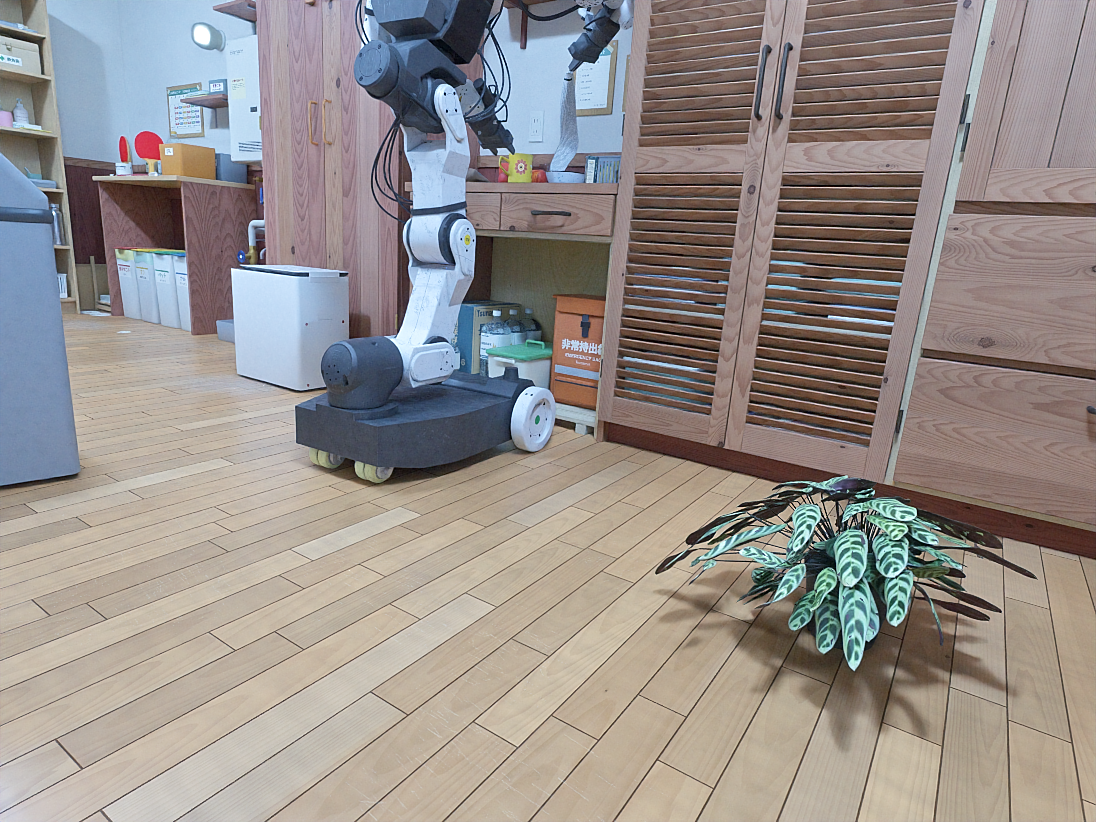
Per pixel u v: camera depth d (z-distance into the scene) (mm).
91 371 2683
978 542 1062
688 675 994
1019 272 1449
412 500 1586
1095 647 1143
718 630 1119
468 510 1549
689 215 1854
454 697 912
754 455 1921
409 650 1009
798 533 1005
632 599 1201
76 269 4346
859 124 1583
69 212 4349
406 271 2675
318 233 2868
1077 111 1352
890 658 1071
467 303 2689
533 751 824
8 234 1381
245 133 3404
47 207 1424
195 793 730
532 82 2687
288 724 841
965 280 1508
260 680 919
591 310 2294
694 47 1758
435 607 1132
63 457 1541
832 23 1573
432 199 1790
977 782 821
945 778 824
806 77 1618
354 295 2806
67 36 4159
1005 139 1426
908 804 780
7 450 1465
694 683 976
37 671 906
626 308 2007
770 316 1775
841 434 1720
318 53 2674
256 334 2635
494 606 1149
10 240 1386
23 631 991
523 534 1441
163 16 4078
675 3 1772
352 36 2552
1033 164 1407
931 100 1486
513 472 1828
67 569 1173
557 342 2409
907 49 1503
